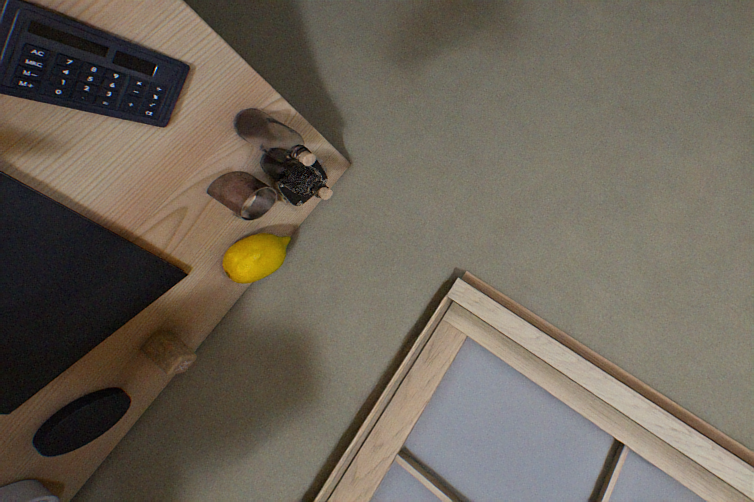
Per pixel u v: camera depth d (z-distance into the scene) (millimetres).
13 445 330
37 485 354
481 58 637
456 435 445
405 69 639
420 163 561
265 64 668
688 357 430
